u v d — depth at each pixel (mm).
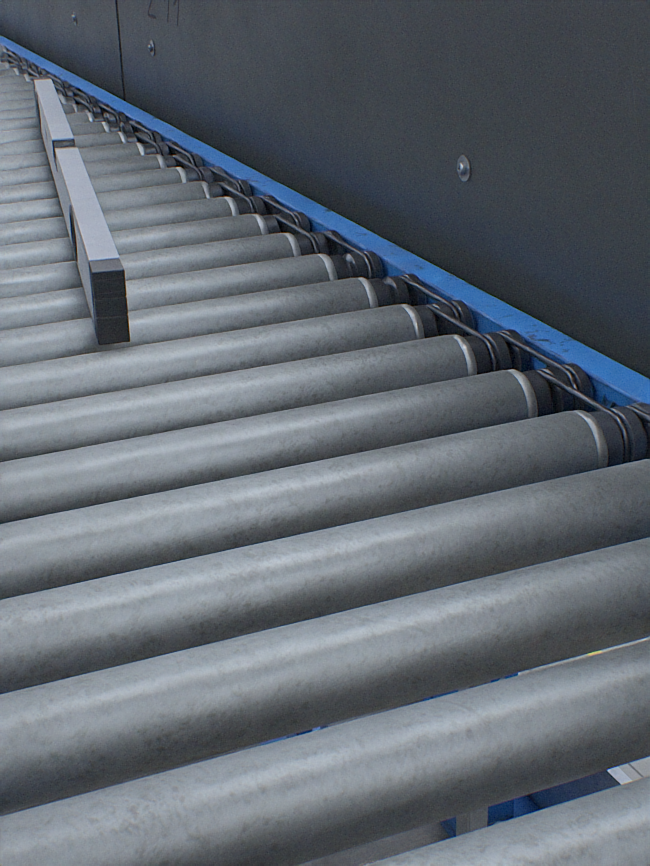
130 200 1499
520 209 1145
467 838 514
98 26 2302
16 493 824
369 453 838
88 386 999
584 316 1083
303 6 1486
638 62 962
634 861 511
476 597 676
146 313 1107
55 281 1231
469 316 1114
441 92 1237
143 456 855
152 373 1016
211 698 619
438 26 1221
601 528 783
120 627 684
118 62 2229
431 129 1267
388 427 910
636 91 969
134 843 526
